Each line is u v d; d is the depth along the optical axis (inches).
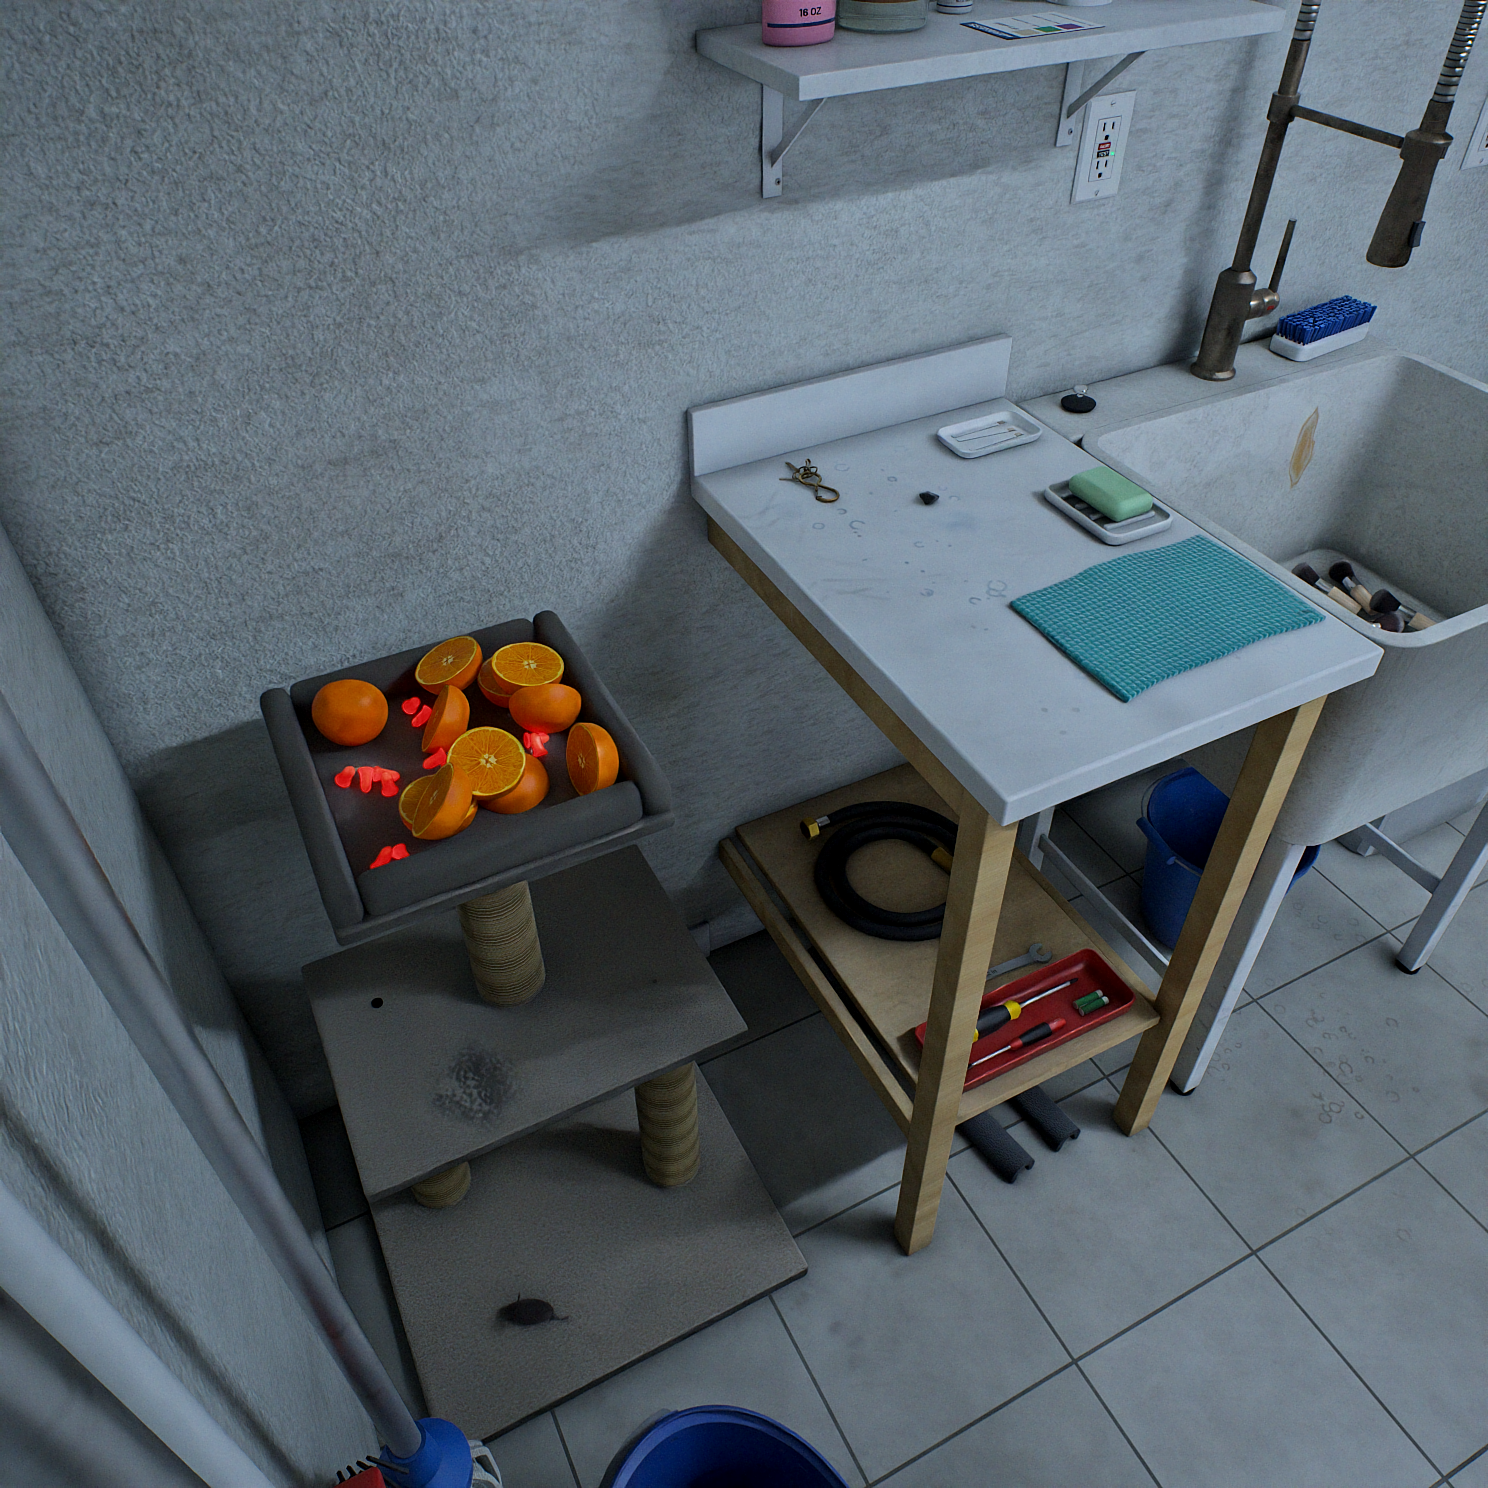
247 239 40.50
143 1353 16.06
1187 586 47.07
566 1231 63.13
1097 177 55.04
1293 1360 58.97
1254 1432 56.57
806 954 65.25
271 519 46.81
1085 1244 63.42
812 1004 75.06
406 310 44.38
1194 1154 67.24
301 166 39.93
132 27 35.66
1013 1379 58.42
